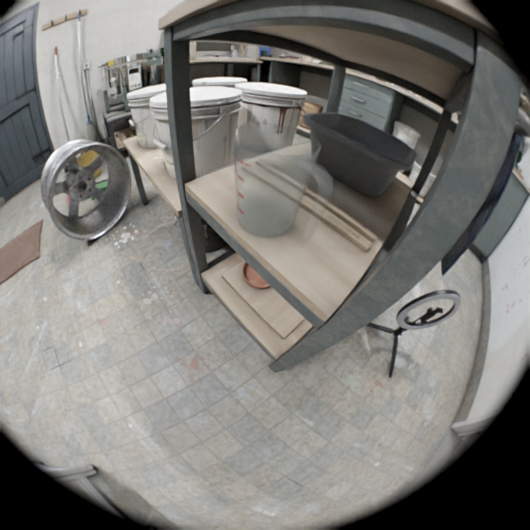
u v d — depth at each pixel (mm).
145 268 850
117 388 459
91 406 367
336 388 510
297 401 490
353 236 320
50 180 643
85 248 889
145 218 1076
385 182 386
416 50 106
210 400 491
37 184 1364
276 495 185
